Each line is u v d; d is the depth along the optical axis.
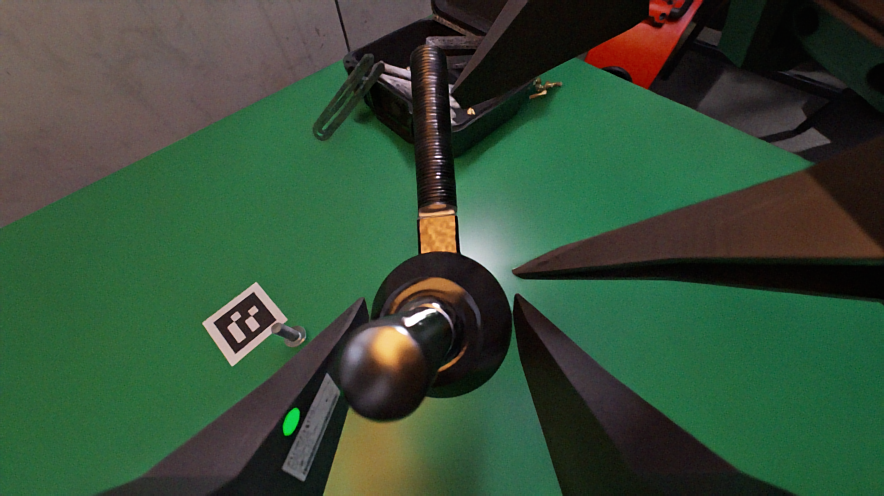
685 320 0.335
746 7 0.067
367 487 0.262
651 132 0.487
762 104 1.669
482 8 0.493
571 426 0.063
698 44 1.576
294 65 0.639
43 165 0.458
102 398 0.296
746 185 0.432
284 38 0.594
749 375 0.307
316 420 0.068
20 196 0.460
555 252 0.074
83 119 0.460
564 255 0.072
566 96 0.534
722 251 0.052
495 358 0.094
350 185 0.432
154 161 0.455
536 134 0.485
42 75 0.407
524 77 0.116
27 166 0.447
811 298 0.348
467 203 0.416
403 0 0.736
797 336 0.326
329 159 0.457
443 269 0.095
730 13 0.072
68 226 0.397
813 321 0.334
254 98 0.620
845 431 0.283
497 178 0.438
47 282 0.357
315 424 0.068
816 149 1.495
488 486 0.262
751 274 0.071
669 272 0.076
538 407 0.081
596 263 0.067
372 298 0.347
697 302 0.345
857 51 0.056
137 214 0.406
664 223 0.059
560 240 0.386
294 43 0.613
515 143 0.475
